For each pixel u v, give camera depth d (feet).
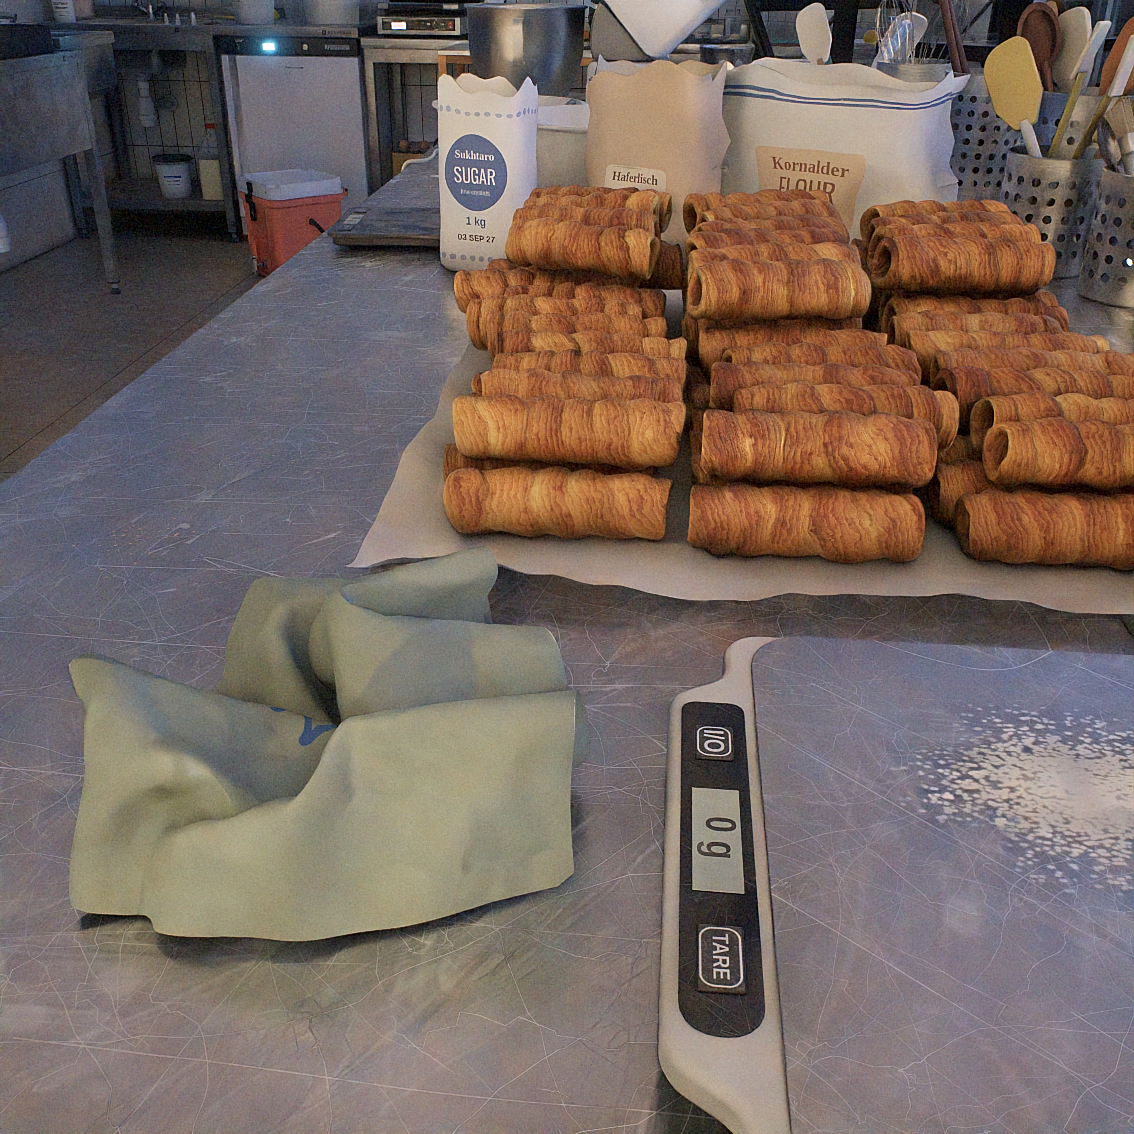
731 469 2.157
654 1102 1.159
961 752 1.525
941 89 4.102
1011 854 1.350
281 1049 1.210
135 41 16.039
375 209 4.935
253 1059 1.199
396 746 1.319
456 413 2.221
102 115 18.069
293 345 3.415
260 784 1.458
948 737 1.554
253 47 15.940
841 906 1.273
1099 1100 1.058
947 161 4.445
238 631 1.749
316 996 1.273
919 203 3.357
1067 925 1.251
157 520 2.344
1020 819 1.402
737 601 2.071
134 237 17.495
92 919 1.371
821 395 2.273
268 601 1.724
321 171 16.657
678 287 3.399
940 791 1.452
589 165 4.304
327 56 15.990
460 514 2.207
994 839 1.373
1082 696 1.645
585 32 15.656
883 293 3.122
